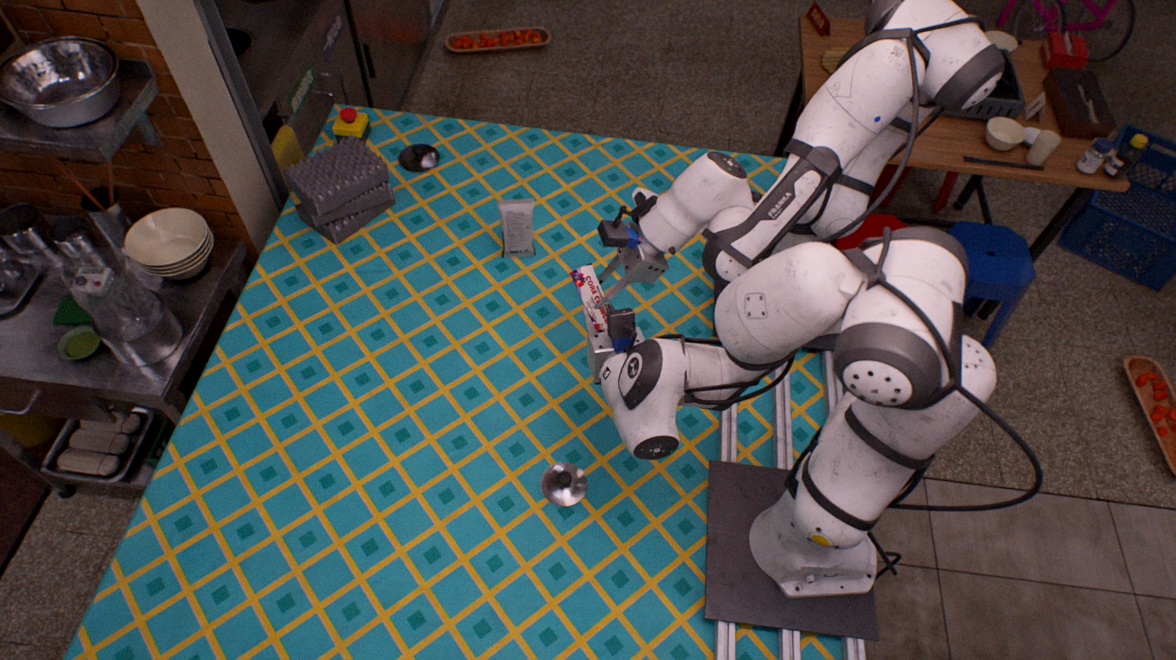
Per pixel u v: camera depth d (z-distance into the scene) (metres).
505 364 1.551
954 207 3.161
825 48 2.491
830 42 2.513
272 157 1.873
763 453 1.471
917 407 0.776
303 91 2.250
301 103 2.247
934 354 0.729
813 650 1.267
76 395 1.613
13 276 1.688
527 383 1.528
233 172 1.687
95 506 2.219
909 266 0.773
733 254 1.134
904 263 0.779
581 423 1.484
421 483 1.392
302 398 1.477
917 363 0.718
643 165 1.915
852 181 1.284
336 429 1.444
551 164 1.896
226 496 1.355
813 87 2.368
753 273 0.859
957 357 0.756
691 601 1.300
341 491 1.374
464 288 1.656
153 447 2.037
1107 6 3.621
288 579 1.279
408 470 1.405
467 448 1.438
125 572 1.269
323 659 1.212
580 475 1.414
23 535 2.157
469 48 3.536
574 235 1.765
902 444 0.879
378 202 1.708
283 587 1.272
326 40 2.367
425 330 1.586
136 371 1.578
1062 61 2.471
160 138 1.566
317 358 1.531
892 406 0.765
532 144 1.934
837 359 0.763
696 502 1.405
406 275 1.666
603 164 1.908
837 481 0.965
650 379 1.063
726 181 1.163
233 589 1.265
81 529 2.178
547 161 1.901
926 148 2.235
